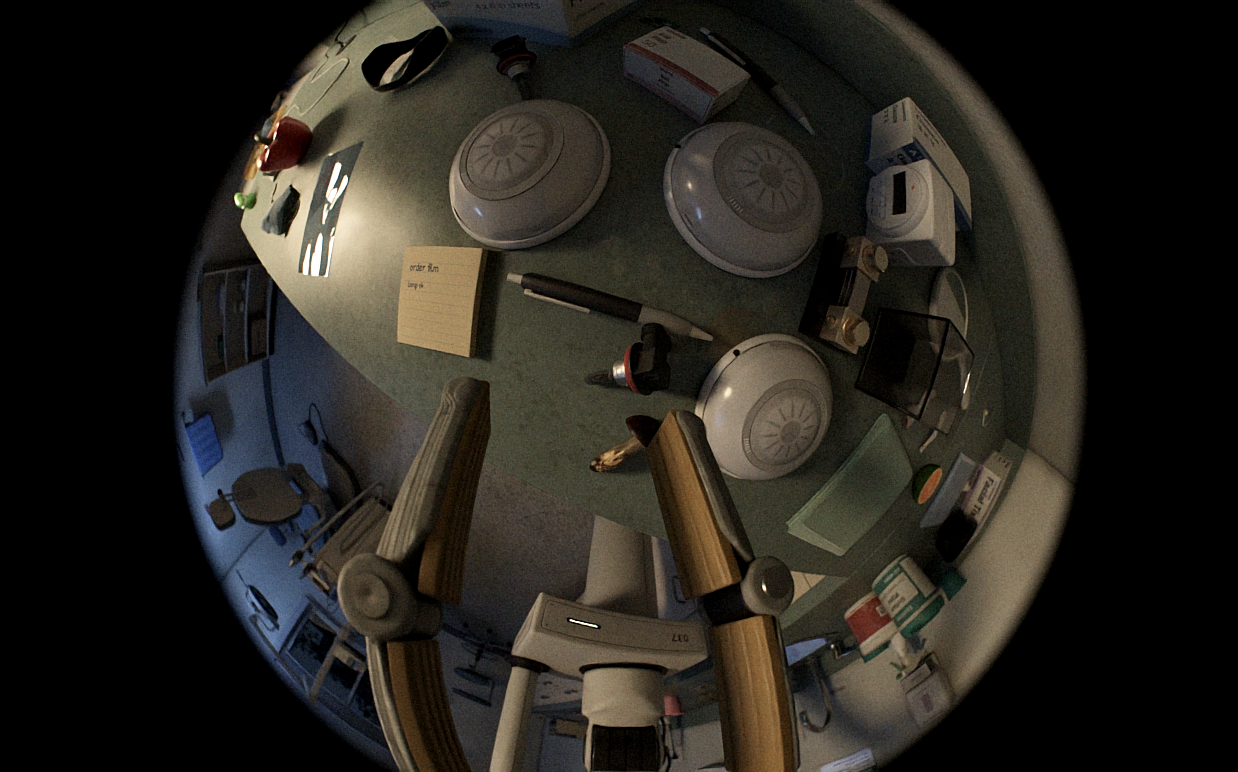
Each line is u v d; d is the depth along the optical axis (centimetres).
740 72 9.2
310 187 11.3
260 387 91.8
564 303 16.1
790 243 13.6
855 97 10.5
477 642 178.1
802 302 17.2
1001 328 14.9
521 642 30.2
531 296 16.1
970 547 23.9
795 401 15.6
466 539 5.5
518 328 17.7
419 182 13.9
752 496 22.0
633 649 29.8
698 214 13.8
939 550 26.6
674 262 16.6
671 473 8.4
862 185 14.0
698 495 7.0
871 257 12.2
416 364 18.3
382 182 13.4
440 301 16.2
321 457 117.4
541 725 125.7
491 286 16.8
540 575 145.7
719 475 7.6
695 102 11.5
